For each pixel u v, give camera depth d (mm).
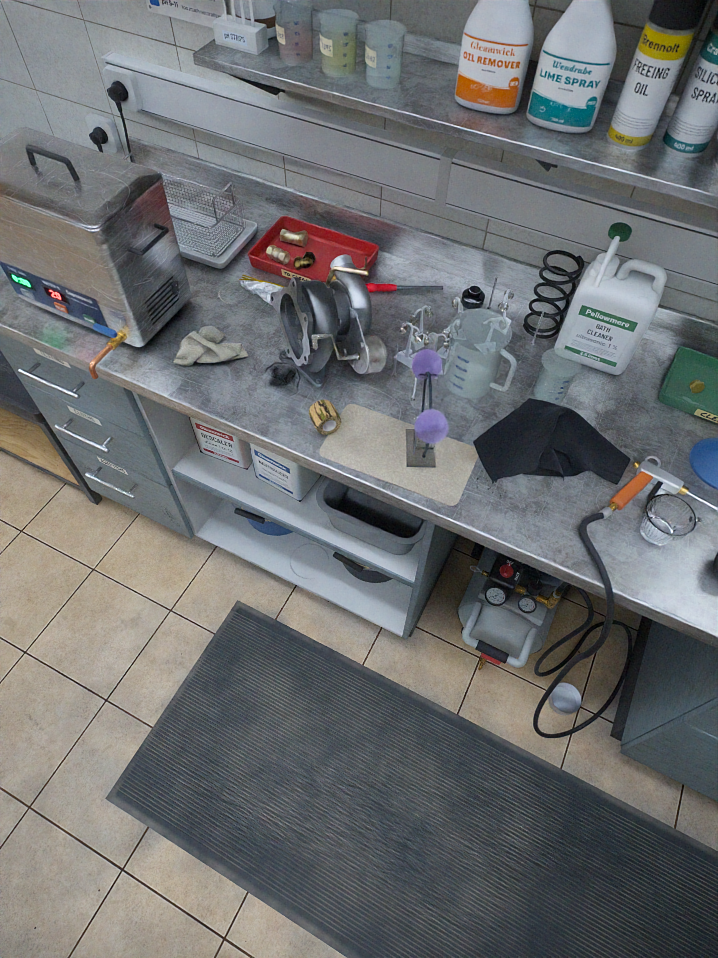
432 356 1059
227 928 1472
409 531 1522
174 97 1394
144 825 1586
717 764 1367
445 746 1692
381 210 1404
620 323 1158
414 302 1376
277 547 1880
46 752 1677
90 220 1044
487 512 1082
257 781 1639
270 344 1299
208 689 1767
